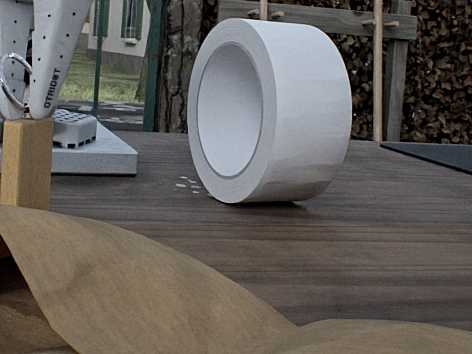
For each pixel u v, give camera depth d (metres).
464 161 0.646
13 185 0.317
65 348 0.175
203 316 0.191
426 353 0.150
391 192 0.486
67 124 0.469
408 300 0.270
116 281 0.188
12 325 0.207
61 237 0.190
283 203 0.426
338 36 2.660
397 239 0.360
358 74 2.929
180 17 2.414
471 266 0.322
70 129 0.469
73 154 0.460
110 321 0.178
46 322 0.209
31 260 0.180
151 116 2.427
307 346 0.163
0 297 0.221
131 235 0.217
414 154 0.669
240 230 0.355
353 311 0.254
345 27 2.323
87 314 0.177
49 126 0.337
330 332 0.176
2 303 0.217
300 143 0.374
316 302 0.261
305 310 0.252
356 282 0.287
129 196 0.414
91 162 0.463
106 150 0.467
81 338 0.170
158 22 2.412
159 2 2.408
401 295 0.275
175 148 0.616
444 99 2.752
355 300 0.266
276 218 0.386
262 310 0.210
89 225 0.206
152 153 0.579
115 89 12.210
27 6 0.352
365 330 0.171
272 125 0.368
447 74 2.751
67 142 0.469
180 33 2.418
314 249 0.331
